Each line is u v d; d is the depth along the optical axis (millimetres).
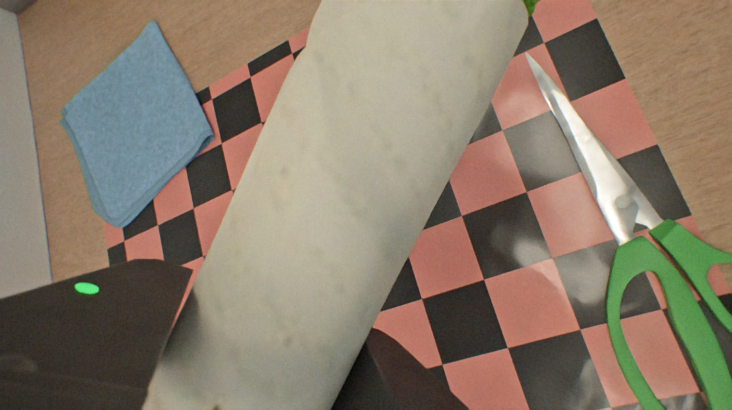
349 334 118
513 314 275
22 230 442
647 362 245
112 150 430
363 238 109
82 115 454
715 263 231
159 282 113
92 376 71
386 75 103
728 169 242
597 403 252
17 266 427
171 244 392
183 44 416
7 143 460
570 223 268
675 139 253
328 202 105
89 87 447
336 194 105
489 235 286
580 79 275
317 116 106
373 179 106
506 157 288
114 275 107
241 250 110
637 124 260
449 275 293
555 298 267
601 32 274
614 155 263
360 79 104
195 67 407
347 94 104
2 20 506
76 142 453
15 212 443
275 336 108
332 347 115
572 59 279
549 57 284
